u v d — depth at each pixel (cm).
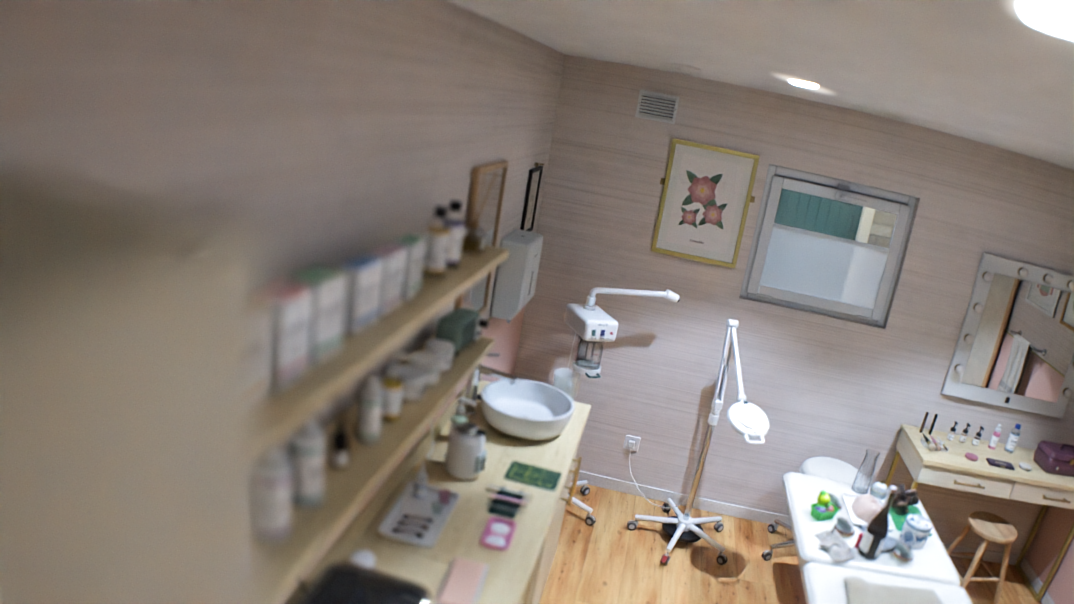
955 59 110.4
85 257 23.4
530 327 391.7
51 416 20.2
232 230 31.1
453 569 182.2
